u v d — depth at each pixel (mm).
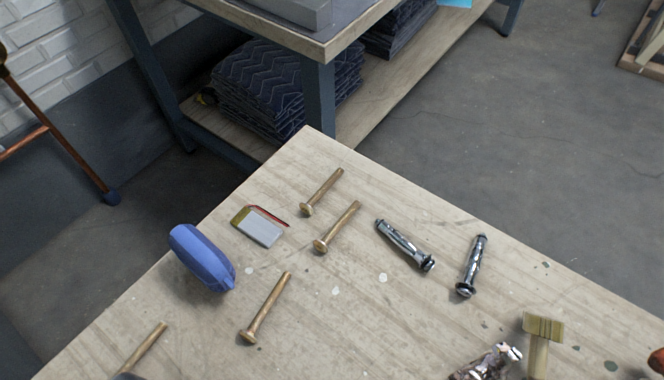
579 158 1589
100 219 1485
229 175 1589
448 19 1807
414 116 1754
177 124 1490
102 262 1380
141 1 1272
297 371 291
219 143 1423
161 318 317
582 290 320
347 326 309
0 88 1078
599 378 283
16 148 1135
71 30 1148
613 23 2121
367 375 288
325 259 343
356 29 679
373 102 1499
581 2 2249
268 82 1272
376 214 368
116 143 1462
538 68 1921
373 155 1629
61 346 1218
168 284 333
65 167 1345
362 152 1640
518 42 2047
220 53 1655
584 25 2118
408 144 1658
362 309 316
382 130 1710
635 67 1862
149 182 1580
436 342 300
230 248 352
